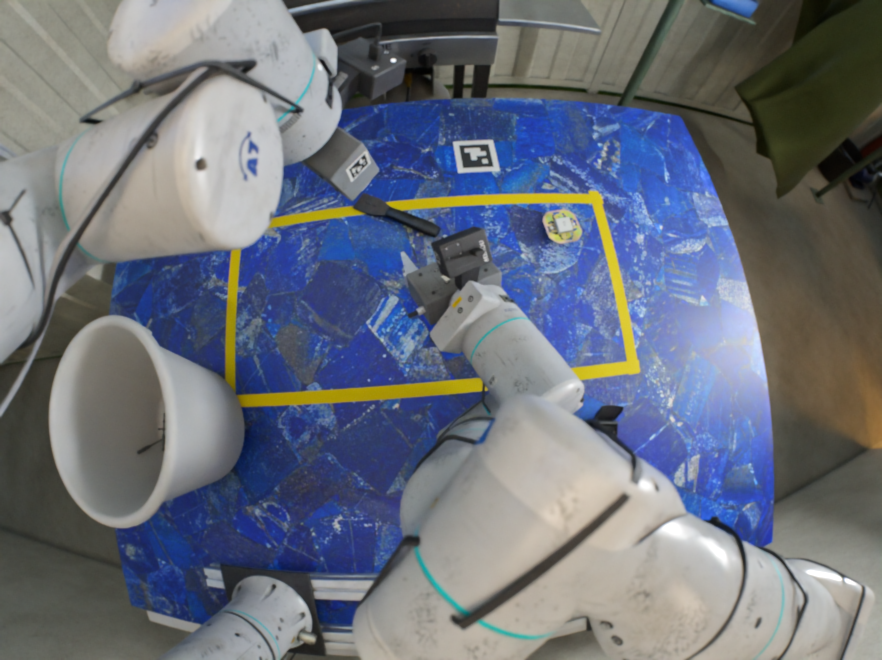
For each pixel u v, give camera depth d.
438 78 1.628
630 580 0.136
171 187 0.135
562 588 0.133
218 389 0.573
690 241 0.733
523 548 0.136
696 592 0.131
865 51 0.527
